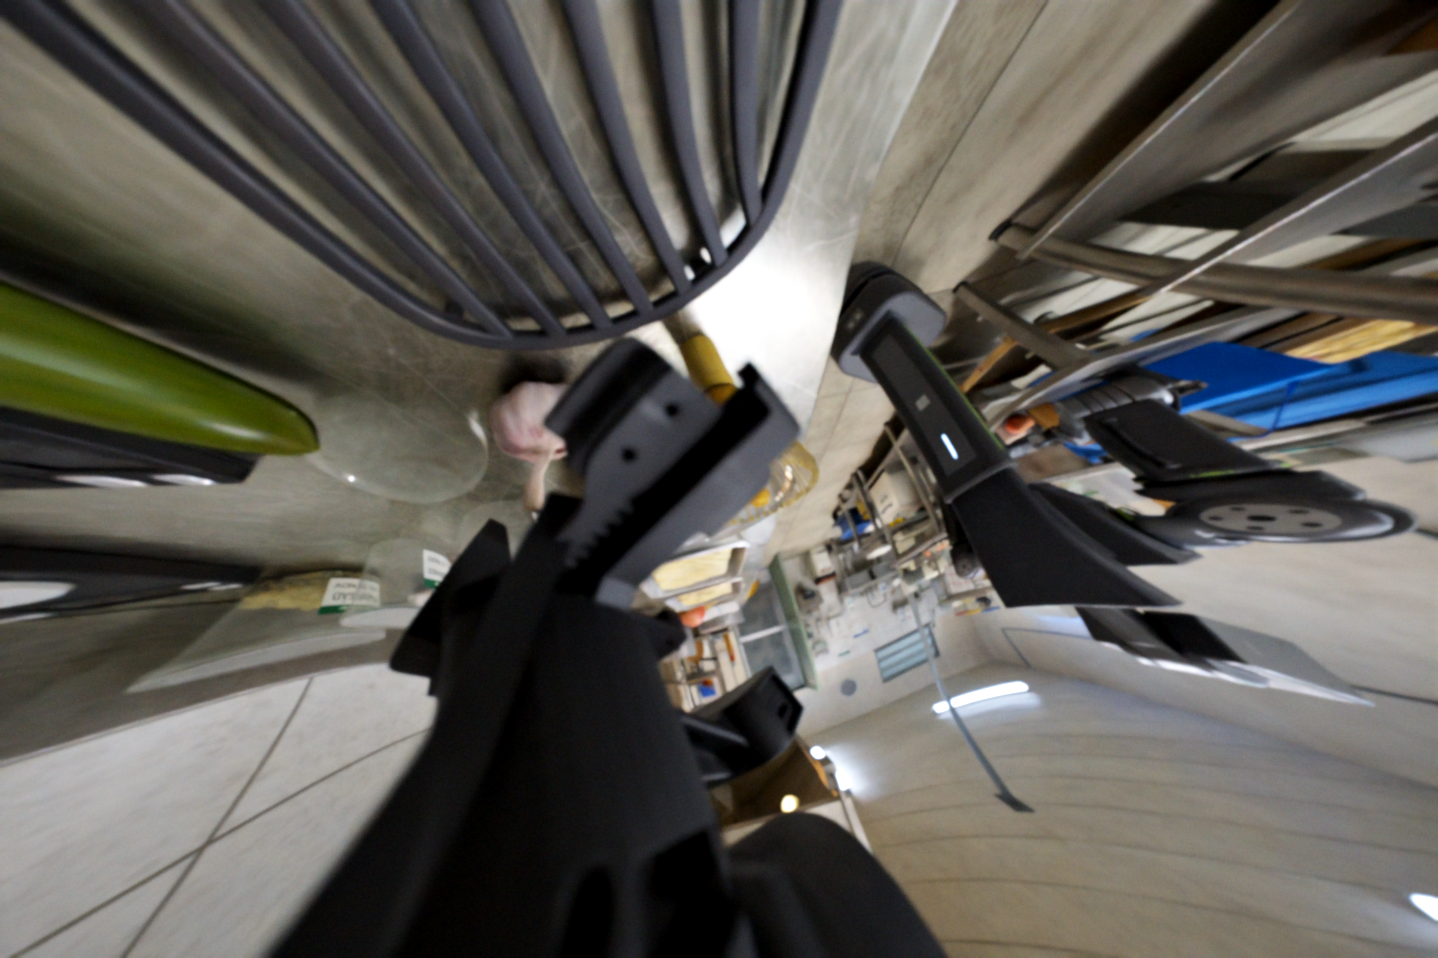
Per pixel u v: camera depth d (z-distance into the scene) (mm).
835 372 1599
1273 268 742
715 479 70
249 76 73
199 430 114
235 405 116
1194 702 2942
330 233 90
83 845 288
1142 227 1216
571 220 111
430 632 101
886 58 97
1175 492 631
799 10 86
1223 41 861
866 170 115
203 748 317
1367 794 2404
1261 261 1639
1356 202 745
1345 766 2584
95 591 234
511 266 109
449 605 69
